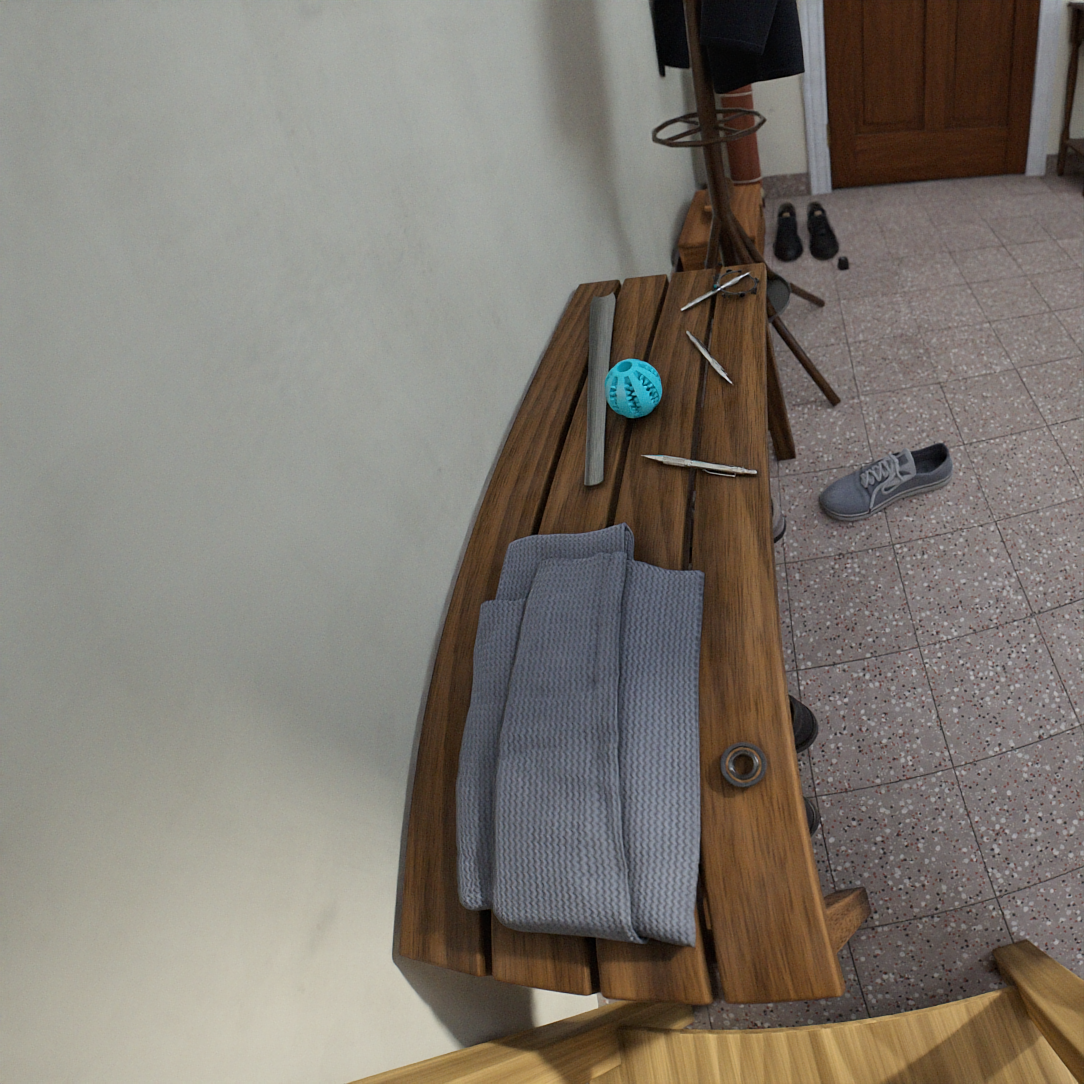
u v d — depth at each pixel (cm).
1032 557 87.0
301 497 19.8
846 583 81.6
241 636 10.0
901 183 231.5
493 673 26.1
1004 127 230.9
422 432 36.6
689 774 25.2
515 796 18.2
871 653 70.9
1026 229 198.2
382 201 34.7
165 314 10.8
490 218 55.1
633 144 119.9
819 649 70.8
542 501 44.8
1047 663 69.7
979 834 47.0
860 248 182.3
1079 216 209.6
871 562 85.5
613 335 68.6
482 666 26.3
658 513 45.5
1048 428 115.0
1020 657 70.8
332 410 25.4
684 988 11.5
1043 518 94.4
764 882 19.7
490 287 53.8
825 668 68.1
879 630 74.4
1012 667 69.3
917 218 203.4
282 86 21.4
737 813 23.8
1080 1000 14.7
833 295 157.6
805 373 127.9
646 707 28.1
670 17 138.8
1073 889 39.2
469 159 50.6
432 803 16.3
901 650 71.6
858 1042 15.0
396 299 35.9
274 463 18.1
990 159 236.8
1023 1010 18.3
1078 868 41.9
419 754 19.1
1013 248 185.4
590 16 90.9
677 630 34.9
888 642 72.7
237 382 16.2
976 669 69.1
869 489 93.2
